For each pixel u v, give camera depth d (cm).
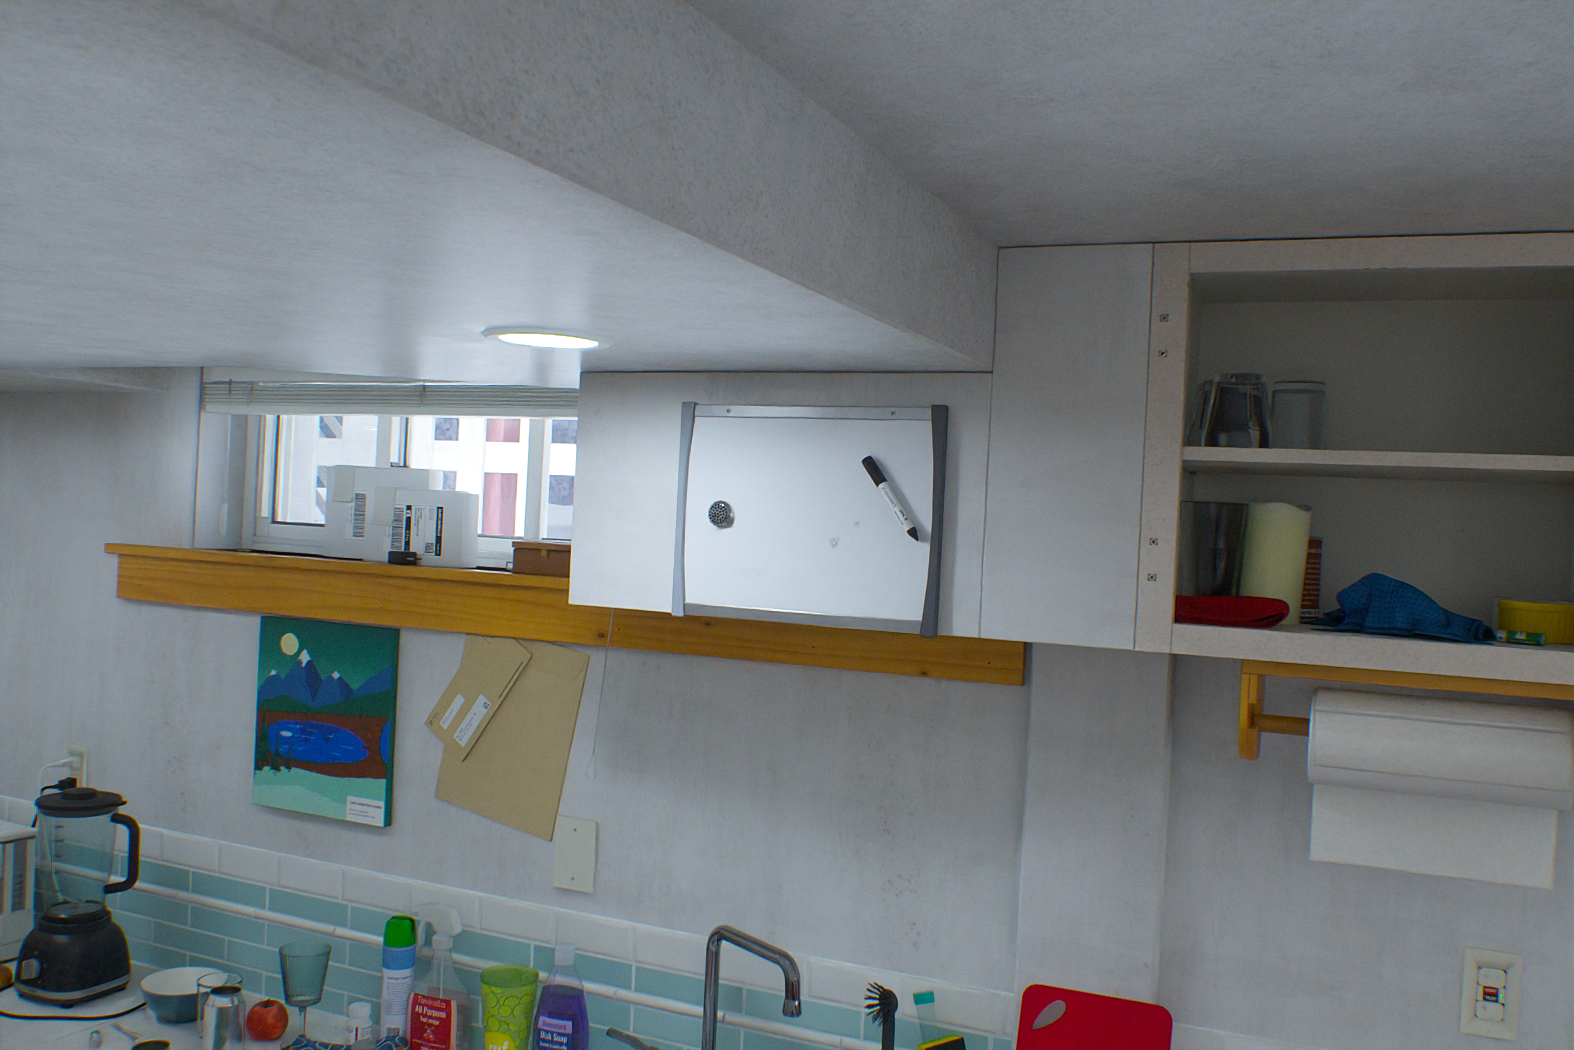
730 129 98.5
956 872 200.4
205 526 267.6
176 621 265.2
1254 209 140.4
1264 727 160.1
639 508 185.4
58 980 240.0
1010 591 164.4
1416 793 152.4
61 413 280.1
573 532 189.6
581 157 80.7
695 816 218.0
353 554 257.4
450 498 241.0
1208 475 186.6
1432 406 175.3
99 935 246.4
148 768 267.6
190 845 261.2
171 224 98.7
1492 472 151.9
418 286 122.3
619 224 92.1
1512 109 103.9
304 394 254.1
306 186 84.9
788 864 211.3
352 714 244.1
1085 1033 184.9
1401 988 175.7
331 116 69.0
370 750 242.3
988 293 162.9
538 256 105.1
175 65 61.6
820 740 209.6
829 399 174.5
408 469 252.6
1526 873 154.3
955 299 150.8
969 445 166.9
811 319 131.0
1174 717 188.3
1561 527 168.9
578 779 227.0
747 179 101.4
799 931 210.3
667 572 183.5
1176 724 188.2
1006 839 197.5
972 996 197.9
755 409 177.4
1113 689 186.8
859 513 171.6
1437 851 158.2
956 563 167.2
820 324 134.0
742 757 214.9
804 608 174.4
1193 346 181.5
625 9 84.4
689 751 218.7
